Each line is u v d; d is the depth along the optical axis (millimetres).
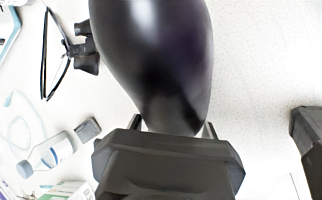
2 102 429
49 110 357
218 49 223
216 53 225
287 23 187
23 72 361
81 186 357
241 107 231
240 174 140
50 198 337
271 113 219
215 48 224
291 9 180
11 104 411
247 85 222
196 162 133
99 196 105
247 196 1249
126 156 132
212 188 111
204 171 125
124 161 128
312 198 90
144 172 120
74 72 308
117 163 125
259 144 234
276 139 224
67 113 339
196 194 102
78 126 321
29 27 323
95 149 150
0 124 466
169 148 141
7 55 372
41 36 316
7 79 393
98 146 151
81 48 263
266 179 242
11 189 575
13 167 509
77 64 238
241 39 210
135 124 193
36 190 487
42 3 297
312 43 181
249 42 208
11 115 425
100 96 301
